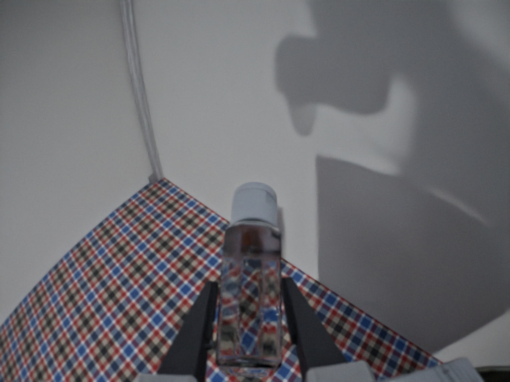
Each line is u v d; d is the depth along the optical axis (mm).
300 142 353
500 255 259
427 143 250
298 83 299
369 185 328
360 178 330
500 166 210
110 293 461
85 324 415
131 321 435
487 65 166
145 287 479
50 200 417
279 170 408
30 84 273
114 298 457
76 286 458
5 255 346
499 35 141
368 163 311
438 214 289
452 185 258
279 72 303
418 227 317
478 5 137
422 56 200
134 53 424
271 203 139
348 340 453
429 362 431
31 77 268
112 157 522
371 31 213
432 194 280
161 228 568
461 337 369
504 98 172
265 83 325
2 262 342
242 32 291
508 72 156
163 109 495
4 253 343
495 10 130
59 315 414
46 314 408
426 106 228
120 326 426
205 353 82
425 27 180
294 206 437
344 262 442
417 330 426
